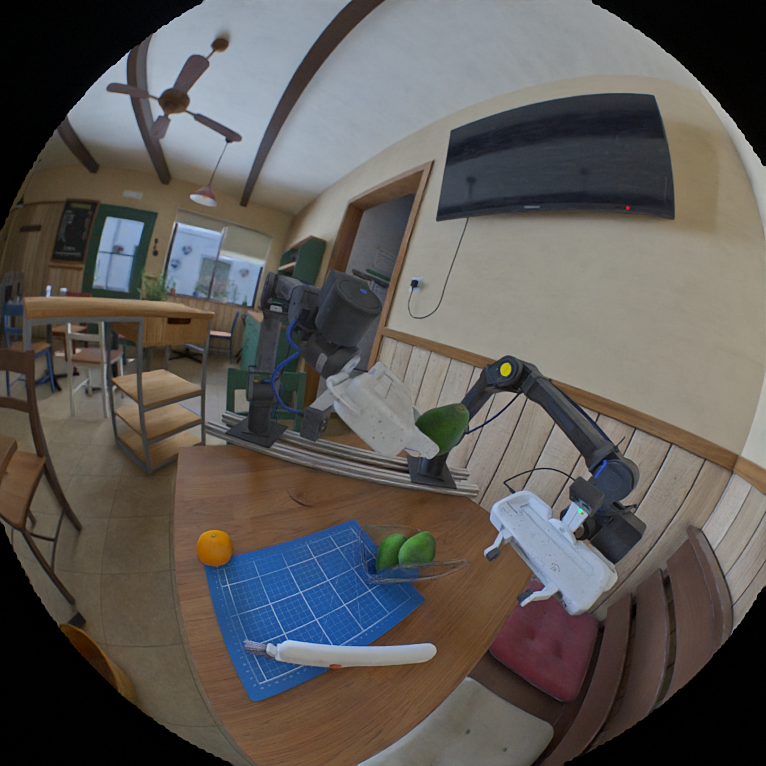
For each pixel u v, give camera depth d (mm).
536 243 736
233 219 2897
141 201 1830
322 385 2361
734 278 250
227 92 815
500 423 824
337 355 255
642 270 478
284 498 444
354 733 84
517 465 759
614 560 197
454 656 205
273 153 1717
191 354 2921
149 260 2266
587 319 617
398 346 1256
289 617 216
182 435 1298
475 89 784
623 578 417
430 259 1123
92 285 1730
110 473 754
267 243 3403
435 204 1113
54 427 649
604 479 245
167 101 414
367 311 221
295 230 3177
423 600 296
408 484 611
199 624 151
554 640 354
